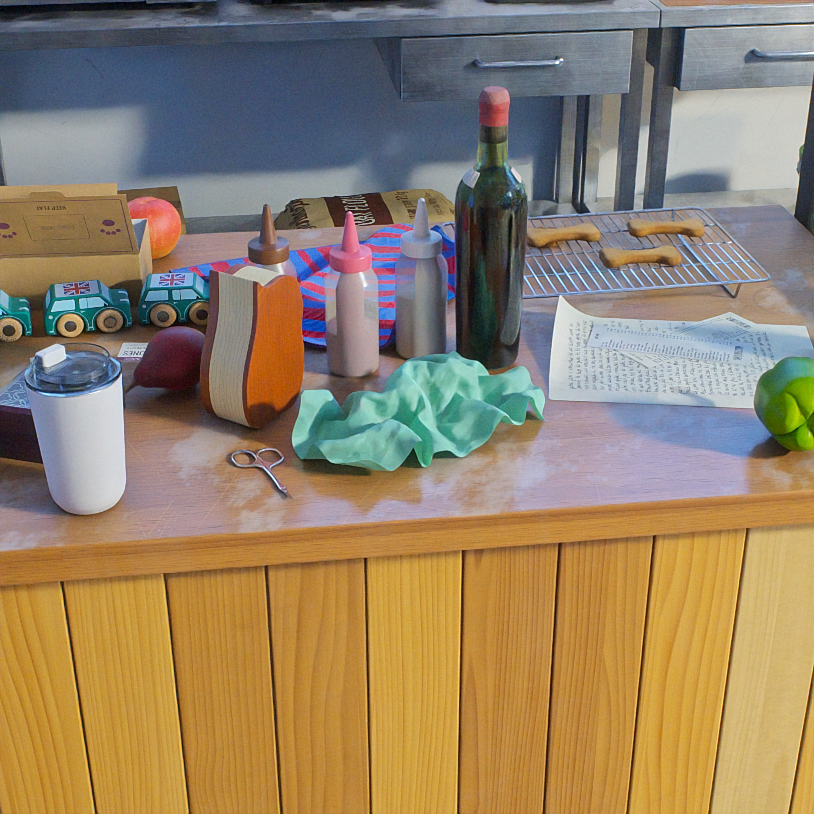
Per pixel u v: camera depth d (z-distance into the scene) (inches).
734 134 156.39
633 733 57.79
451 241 69.30
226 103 147.25
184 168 149.98
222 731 54.89
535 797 58.75
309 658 53.71
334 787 57.00
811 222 77.16
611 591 54.10
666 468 53.34
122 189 150.18
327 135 150.32
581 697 56.46
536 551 52.74
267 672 53.80
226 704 54.28
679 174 157.81
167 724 54.33
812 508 52.27
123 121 146.73
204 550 49.62
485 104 55.61
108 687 53.12
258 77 146.39
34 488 52.22
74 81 144.11
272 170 151.36
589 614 54.49
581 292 65.10
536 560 52.94
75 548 48.91
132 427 56.28
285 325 55.84
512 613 53.98
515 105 151.48
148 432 55.92
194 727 54.61
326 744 55.87
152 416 57.08
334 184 153.03
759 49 123.40
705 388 59.02
